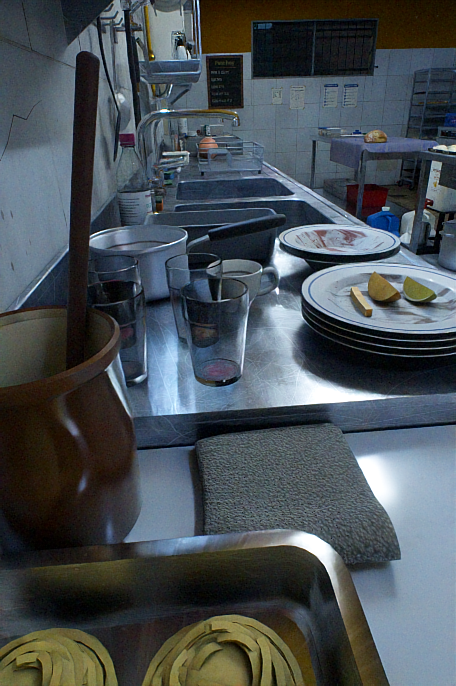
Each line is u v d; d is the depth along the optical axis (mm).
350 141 3994
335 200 4787
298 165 6854
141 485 387
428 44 6228
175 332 606
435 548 342
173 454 447
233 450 416
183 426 449
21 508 294
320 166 6888
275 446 420
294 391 470
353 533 325
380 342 498
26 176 525
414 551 341
